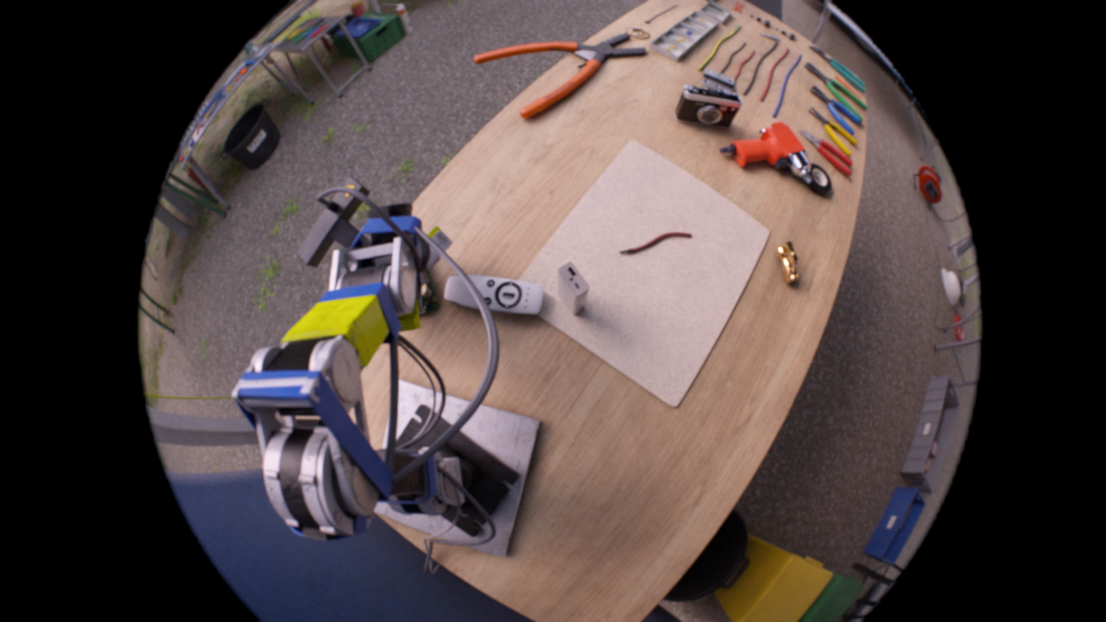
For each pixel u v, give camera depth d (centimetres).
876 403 133.8
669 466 54.8
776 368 57.6
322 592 33.2
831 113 70.0
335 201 40.6
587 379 57.3
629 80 69.0
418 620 43.4
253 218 150.4
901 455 127.8
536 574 51.2
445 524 51.0
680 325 58.5
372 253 35.9
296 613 24.5
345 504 19.6
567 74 69.1
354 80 167.8
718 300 59.3
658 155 64.5
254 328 138.9
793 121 68.6
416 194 150.6
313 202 150.9
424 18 179.6
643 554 51.9
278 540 36.1
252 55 97.8
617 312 58.8
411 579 53.6
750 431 55.7
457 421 29.6
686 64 70.8
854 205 64.6
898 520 104.2
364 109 162.0
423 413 53.4
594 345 57.8
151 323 138.5
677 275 60.1
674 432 55.8
